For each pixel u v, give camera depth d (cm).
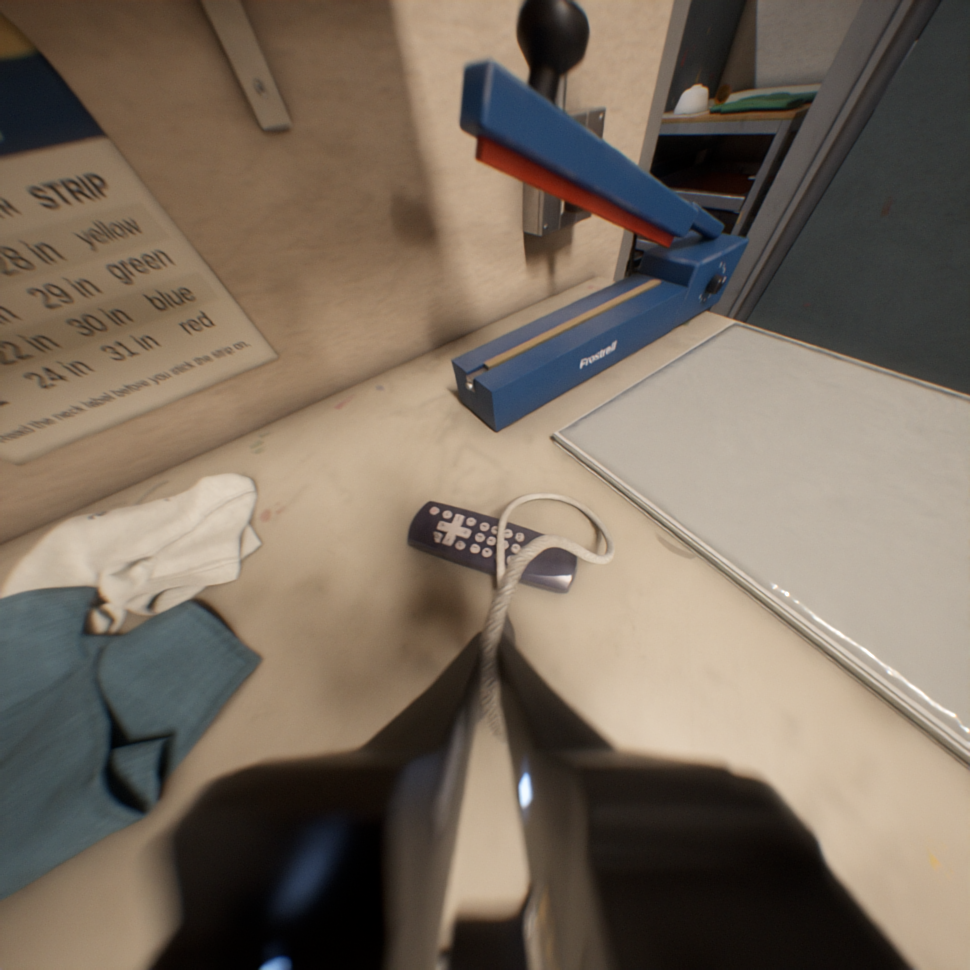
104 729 19.3
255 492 32.9
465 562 23.8
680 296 38.2
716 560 22.6
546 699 7.1
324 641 23.1
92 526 28.6
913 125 72.4
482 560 23.4
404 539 27.7
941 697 16.6
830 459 26.4
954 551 21.0
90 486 34.2
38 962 15.3
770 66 123.2
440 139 32.3
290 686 21.5
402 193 33.4
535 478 30.3
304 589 25.8
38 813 16.6
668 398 33.2
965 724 15.9
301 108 25.8
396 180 32.4
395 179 32.3
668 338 42.6
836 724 17.4
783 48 118.7
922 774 15.9
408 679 21.0
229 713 20.9
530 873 6.3
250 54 22.3
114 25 19.5
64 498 33.5
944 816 15.0
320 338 37.9
